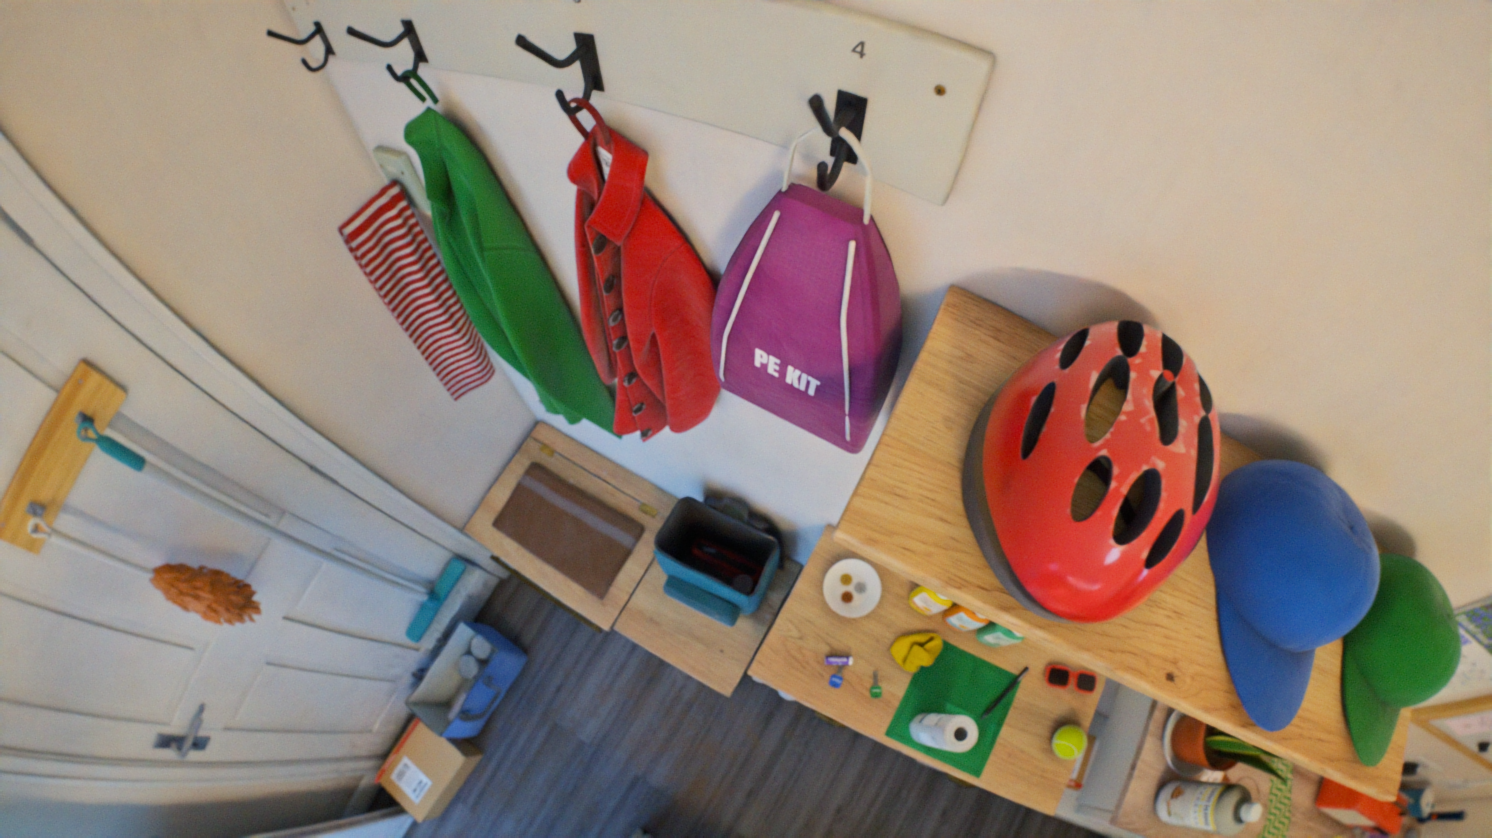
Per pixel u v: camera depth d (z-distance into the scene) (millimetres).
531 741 1638
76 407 436
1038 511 274
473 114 559
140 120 388
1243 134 212
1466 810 439
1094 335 308
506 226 660
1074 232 338
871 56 296
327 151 688
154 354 550
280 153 614
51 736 424
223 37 434
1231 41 178
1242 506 312
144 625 635
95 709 530
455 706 1559
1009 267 397
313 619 1081
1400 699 231
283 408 809
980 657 956
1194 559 335
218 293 619
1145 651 310
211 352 633
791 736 1654
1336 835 595
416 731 1511
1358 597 227
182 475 661
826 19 288
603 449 1527
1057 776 847
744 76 354
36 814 358
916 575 343
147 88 375
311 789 1198
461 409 1318
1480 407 183
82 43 261
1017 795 839
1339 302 236
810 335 474
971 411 389
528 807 1540
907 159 349
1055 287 386
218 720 835
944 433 382
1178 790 658
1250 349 312
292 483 905
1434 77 105
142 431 570
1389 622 250
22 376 350
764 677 954
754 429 899
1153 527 238
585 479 1548
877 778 1586
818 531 1157
